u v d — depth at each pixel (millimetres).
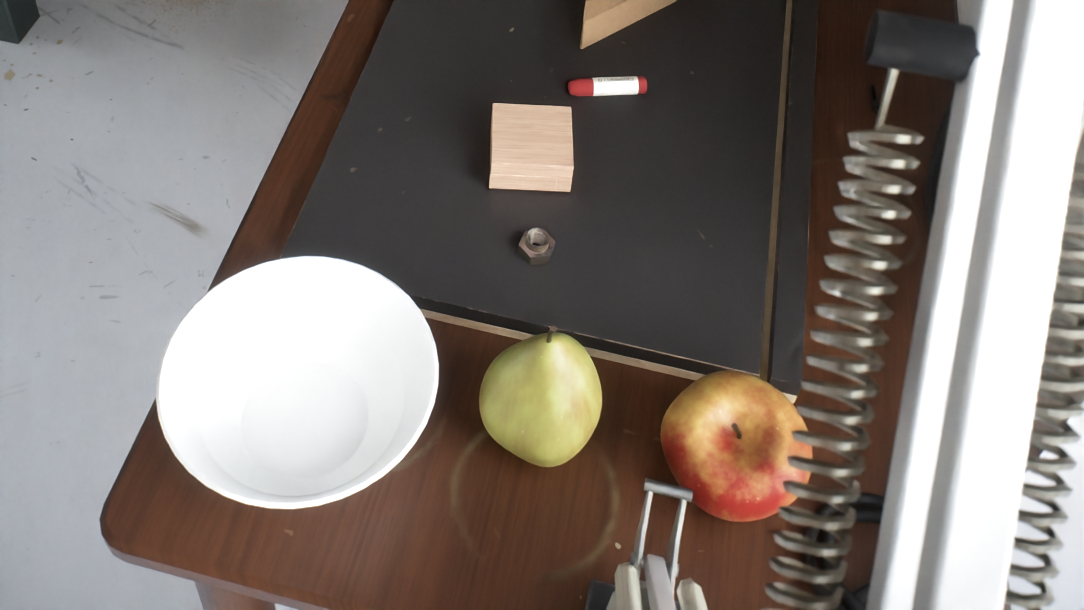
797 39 827
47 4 1893
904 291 699
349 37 838
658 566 494
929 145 786
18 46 1821
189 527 580
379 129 749
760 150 749
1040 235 136
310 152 758
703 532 589
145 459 604
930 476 153
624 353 649
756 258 688
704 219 707
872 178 166
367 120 754
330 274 633
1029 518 150
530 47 809
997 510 133
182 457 547
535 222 700
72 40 1836
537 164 700
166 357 585
